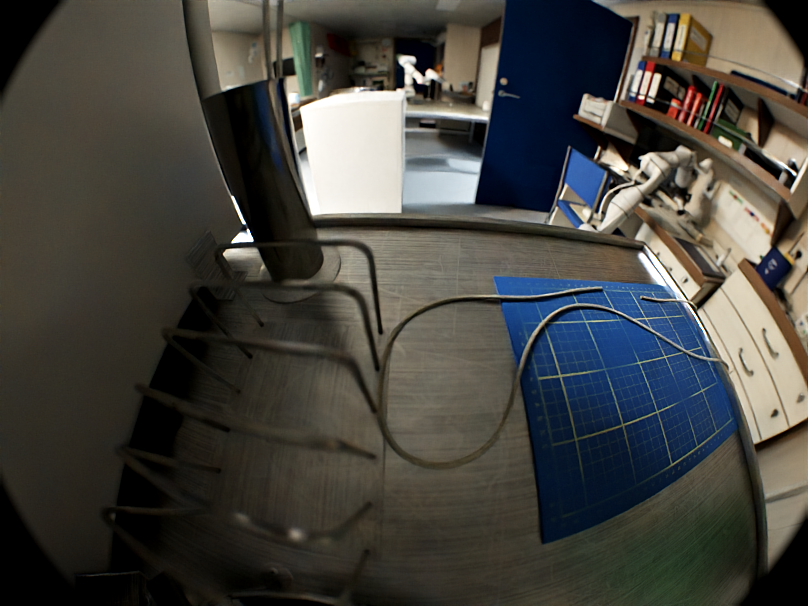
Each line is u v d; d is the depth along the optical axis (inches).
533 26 36.85
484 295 8.14
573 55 40.66
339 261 9.15
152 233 4.55
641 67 25.71
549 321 7.54
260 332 6.93
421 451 5.04
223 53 67.30
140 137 3.29
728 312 16.40
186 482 3.54
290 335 6.94
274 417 5.24
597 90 46.88
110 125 2.20
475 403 5.87
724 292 17.27
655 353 6.45
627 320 7.55
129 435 3.09
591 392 5.76
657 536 2.38
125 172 3.17
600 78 43.64
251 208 5.61
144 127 3.30
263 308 7.66
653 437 4.45
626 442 4.56
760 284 10.75
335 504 4.00
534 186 76.53
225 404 5.30
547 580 2.54
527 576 2.72
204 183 6.47
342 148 52.93
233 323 7.15
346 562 3.11
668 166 19.87
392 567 3.11
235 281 3.77
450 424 5.50
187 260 6.17
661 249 27.42
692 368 5.77
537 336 7.14
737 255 20.64
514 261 9.69
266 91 3.82
